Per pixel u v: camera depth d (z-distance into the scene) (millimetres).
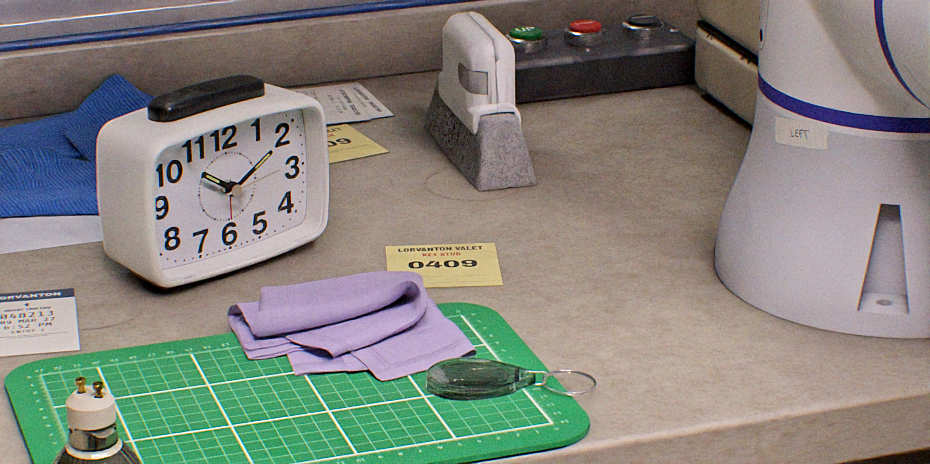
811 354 1267
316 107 1376
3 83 1620
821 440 1217
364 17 1690
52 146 1570
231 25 1673
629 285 1356
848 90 1265
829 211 1288
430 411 1199
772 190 1315
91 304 1336
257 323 1266
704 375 1244
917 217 1275
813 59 1273
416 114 1634
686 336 1290
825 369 1249
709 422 1194
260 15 1681
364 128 1608
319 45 1685
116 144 1328
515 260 1391
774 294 1310
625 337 1290
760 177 1327
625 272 1373
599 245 1412
